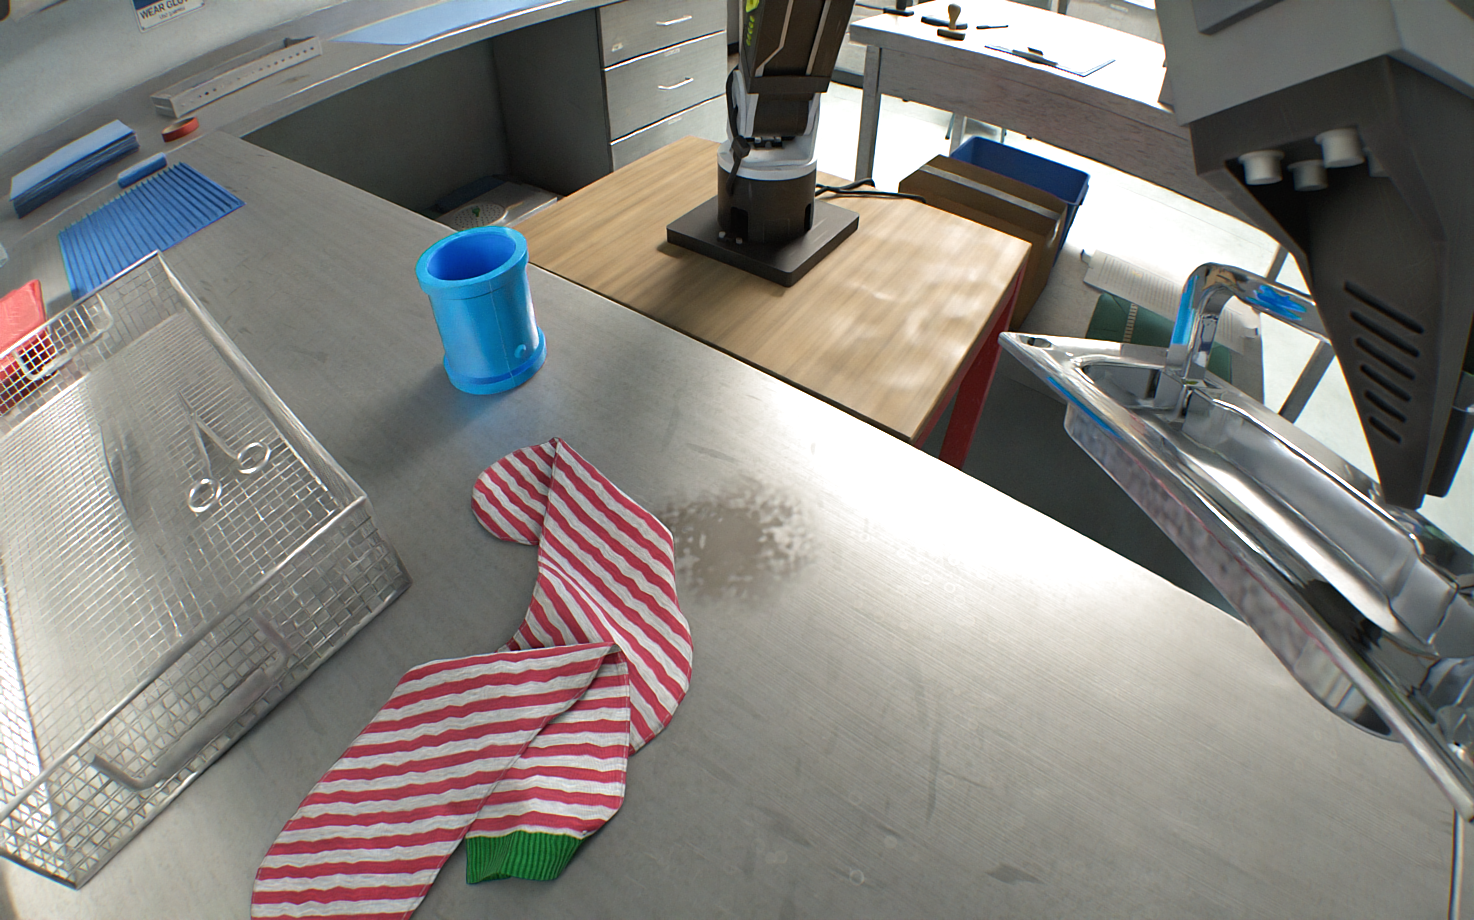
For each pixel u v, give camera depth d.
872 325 0.526
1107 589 0.317
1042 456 1.634
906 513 0.361
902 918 0.217
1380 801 0.204
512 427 0.419
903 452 0.394
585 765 0.260
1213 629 0.291
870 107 1.417
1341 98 0.052
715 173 0.745
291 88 1.198
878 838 0.241
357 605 0.325
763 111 0.508
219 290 0.577
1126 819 0.231
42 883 0.195
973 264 0.596
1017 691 0.282
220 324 0.530
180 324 0.537
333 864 0.226
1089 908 0.208
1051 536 0.344
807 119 0.517
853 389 0.472
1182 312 0.138
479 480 0.382
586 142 2.102
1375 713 0.056
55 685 0.273
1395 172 0.051
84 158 0.964
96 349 0.521
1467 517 1.334
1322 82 0.054
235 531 0.360
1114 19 2.642
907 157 3.053
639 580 0.331
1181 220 2.693
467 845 0.239
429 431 0.419
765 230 0.586
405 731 0.273
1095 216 2.659
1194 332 0.134
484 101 2.231
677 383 0.444
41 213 0.888
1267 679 0.265
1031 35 1.317
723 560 0.343
